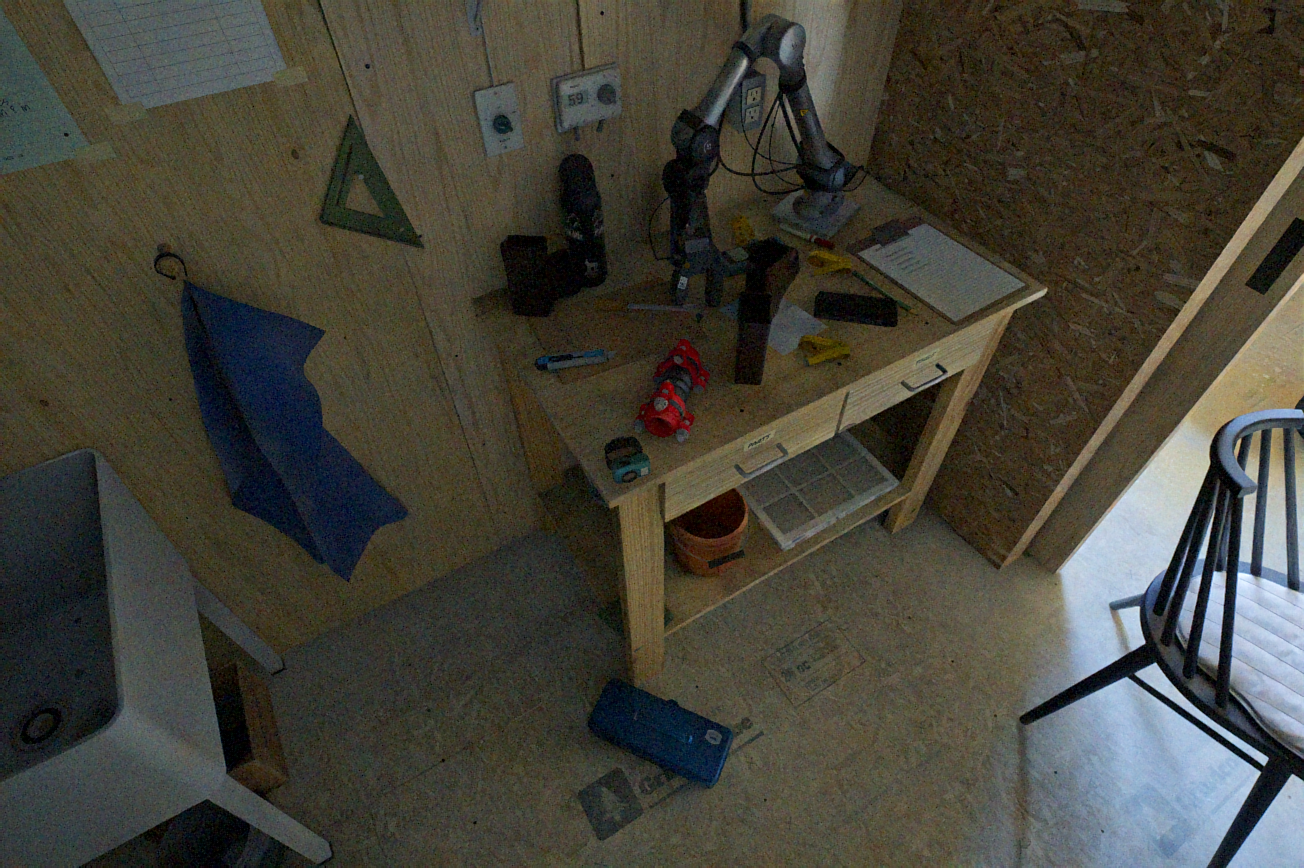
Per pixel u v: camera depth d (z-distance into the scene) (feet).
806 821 5.227
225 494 4.747
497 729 5.695
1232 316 4.341
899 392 4.706
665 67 4.383
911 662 6.013
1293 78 3.364
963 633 6.178
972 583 6.497
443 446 5.523
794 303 4.670
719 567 5.657
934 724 5.673
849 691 5.857
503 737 5.651
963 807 5.274
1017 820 5.213
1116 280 4.500
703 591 5.689
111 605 3.354
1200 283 4.083
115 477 4.065
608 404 4.087
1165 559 6.636
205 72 3.190
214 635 5.564
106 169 3.236
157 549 4.267
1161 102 3.883
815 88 5.125
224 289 3.864
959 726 5.660
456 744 5.620
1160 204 4.096
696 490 4.130
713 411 4.040
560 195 4.590
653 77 4.385
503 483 6.205
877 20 5.015
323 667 6.052
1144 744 5.552
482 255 4.578
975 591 6.443
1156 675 5.911
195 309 3.752
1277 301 4.104
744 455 4.157
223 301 3.597
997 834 5.154
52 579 4.377
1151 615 4.781
